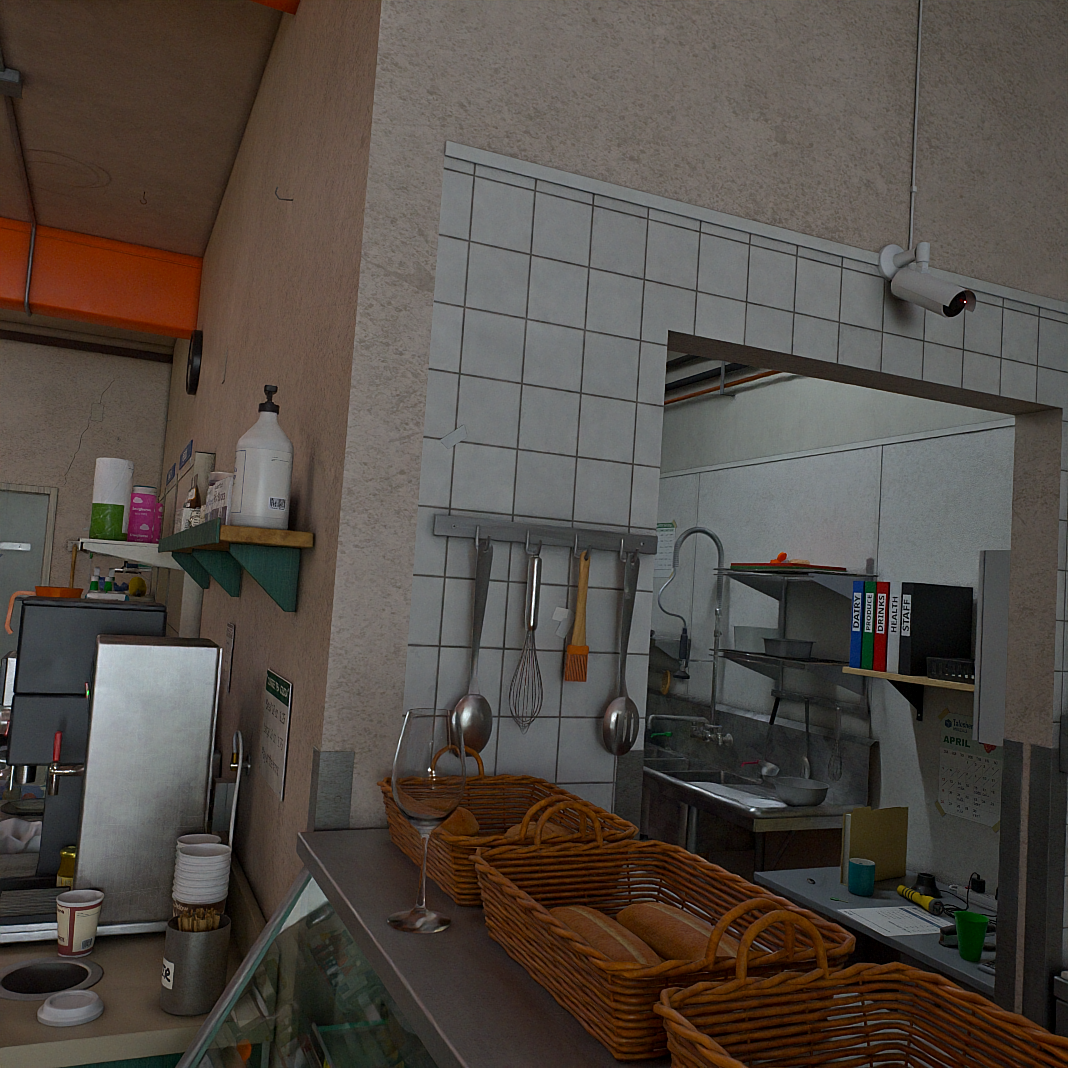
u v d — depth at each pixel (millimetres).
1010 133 2069
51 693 2057
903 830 3241
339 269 1631
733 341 1761
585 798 1610
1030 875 2077
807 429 4036
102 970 1683
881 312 1906
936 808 3256
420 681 1501
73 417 6574
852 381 1994
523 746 1568
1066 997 1980
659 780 3837
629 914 992
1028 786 2102
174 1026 1501
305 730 1553
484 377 1561
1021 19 2094
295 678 1668
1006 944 2116
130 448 6713
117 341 6702
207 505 2003
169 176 3858
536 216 1608
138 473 6729
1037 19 2115
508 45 1597
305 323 1894
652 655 5001
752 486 4348
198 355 4341
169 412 6625
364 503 1475
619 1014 761
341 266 1617
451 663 1523
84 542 3171
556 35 1634
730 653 3958
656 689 4929
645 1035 767
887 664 3155
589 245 1647
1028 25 2103
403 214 1515
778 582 4068
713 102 1760
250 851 1939
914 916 2817
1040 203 2100
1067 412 2113
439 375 1530
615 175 1672
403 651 1492
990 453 3182
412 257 1518
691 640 4685
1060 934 2050
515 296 1588
